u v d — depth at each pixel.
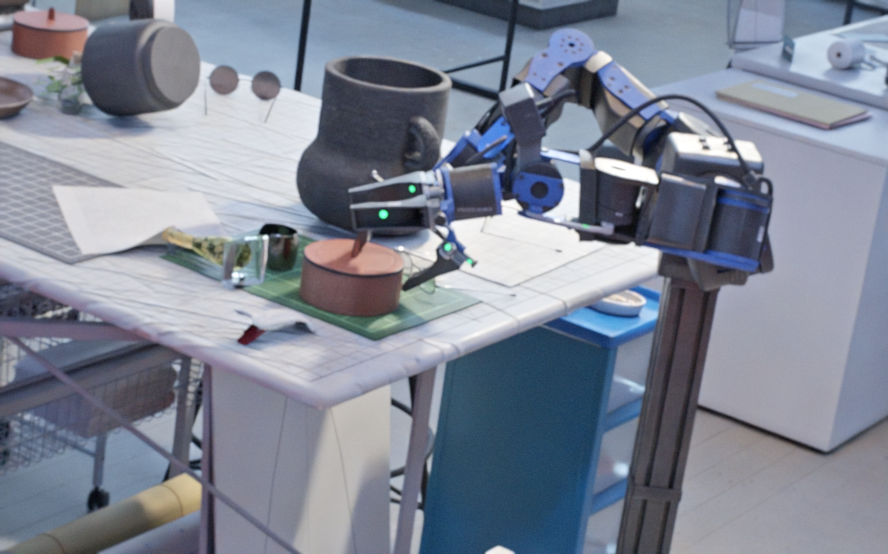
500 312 2.885
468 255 2.830
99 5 8.041
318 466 3.644
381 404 3.769
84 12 7.982
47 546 3.581
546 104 2.294
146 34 3.397
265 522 3.545
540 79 2.833
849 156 4.837
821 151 4.874
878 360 5.114
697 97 5.094
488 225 3.224
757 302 5.041
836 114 5.048
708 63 8.728
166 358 3.365
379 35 8.424
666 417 2.744
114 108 3.453
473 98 7.705
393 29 8.553
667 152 2.677
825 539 4.608
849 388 5.010
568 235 3.231
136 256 2.899
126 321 2.697
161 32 3.399
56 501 4.295
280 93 3.778
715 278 2.505
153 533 3.646
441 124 3.079
